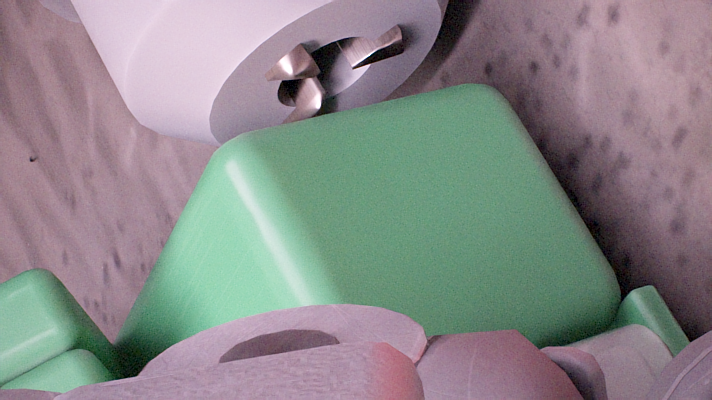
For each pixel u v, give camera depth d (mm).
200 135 236
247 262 209
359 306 142
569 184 239
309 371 68
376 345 70
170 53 223
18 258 383
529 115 243
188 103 229
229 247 211
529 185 222
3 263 389
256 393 67
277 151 210
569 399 132
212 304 217
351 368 67
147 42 223
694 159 220
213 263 215
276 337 138
